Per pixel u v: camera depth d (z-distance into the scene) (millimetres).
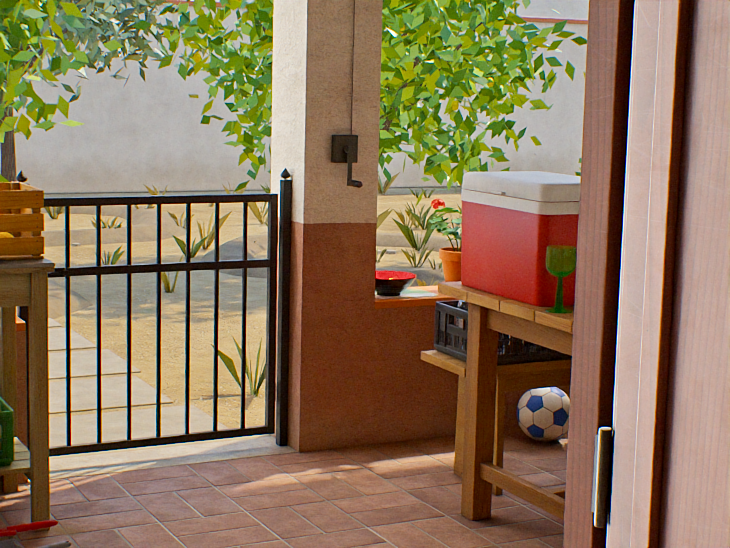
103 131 15271
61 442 5138
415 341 5227
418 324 5222
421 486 4688
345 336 5088
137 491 4556
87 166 15245
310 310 5007
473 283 4184
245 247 4979
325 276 5015
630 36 1326
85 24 10822
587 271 1373
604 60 1334
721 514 1209
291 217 5034
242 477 4741
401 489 4656
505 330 4157
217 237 4925
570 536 1418
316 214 4964
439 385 5303
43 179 15045
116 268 4765
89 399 5812
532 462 5013
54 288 8204
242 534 4159
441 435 5340
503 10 10346
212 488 4607
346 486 4667
